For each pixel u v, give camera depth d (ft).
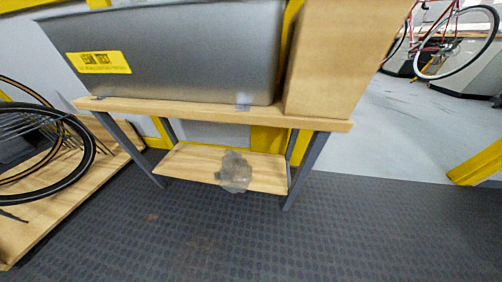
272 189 1.790
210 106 1.057
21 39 2.017
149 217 1.966
